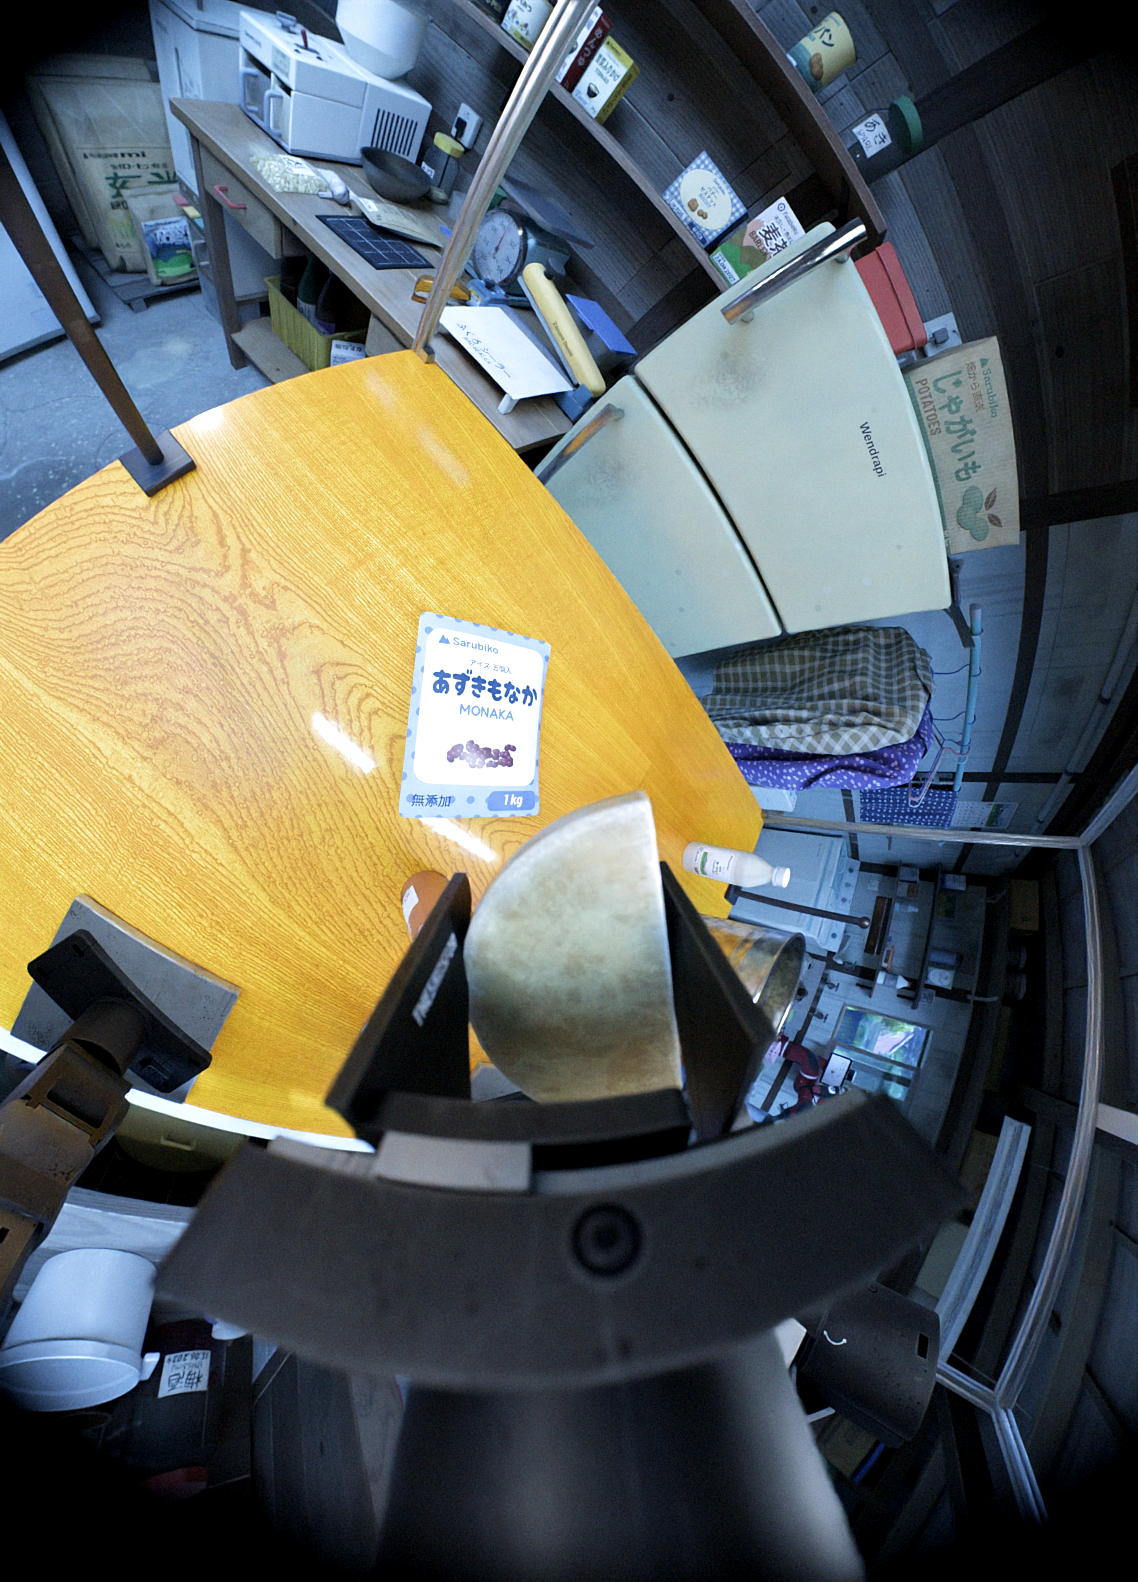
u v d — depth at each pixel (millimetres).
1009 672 694
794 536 415
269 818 218
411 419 281
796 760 977
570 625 465
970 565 586
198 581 159
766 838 2497
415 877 305
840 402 232
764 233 201
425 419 294
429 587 330
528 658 380
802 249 110
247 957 180
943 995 1206
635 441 404
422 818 328
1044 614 500
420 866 322
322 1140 167
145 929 114
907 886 1776
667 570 593
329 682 262
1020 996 797
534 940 83
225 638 186
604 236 320
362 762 286
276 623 220
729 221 203
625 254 355
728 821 755
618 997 82
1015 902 1081
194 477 132
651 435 386
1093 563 317
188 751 164
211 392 376
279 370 449
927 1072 963
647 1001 82
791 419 280
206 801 175
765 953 350
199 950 147
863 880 2135
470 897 100
